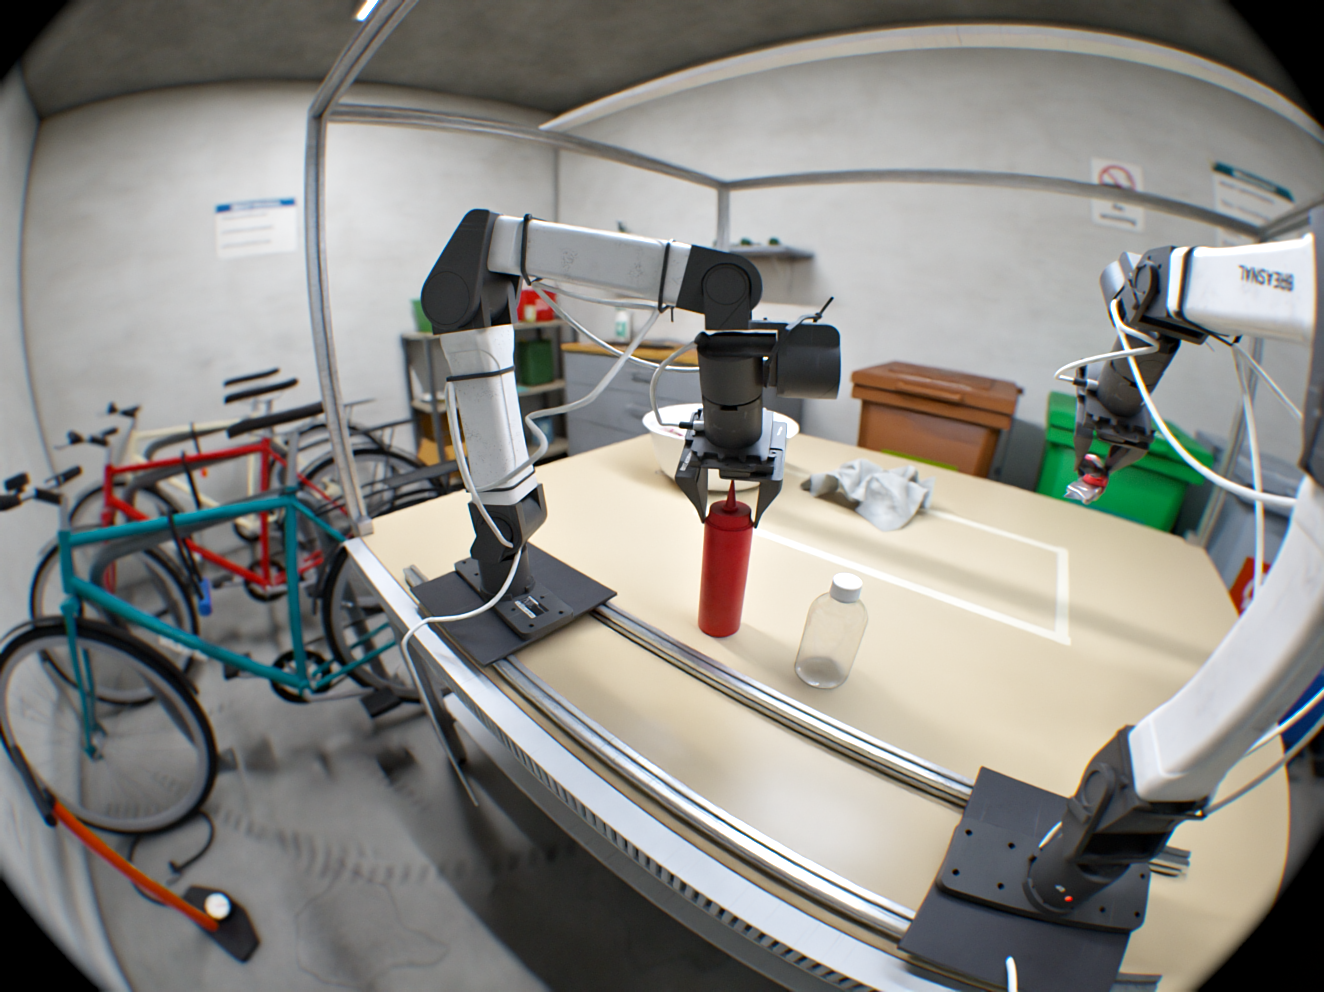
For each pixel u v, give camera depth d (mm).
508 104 2346
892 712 419
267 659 1333
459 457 436
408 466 1715
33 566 825
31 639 431
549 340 2898
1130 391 298
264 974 380
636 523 830
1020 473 1608
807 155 1760
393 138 1969
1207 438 869
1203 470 185
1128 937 105
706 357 390
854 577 437
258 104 1365
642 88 619
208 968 314
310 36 1103
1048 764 315
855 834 295
